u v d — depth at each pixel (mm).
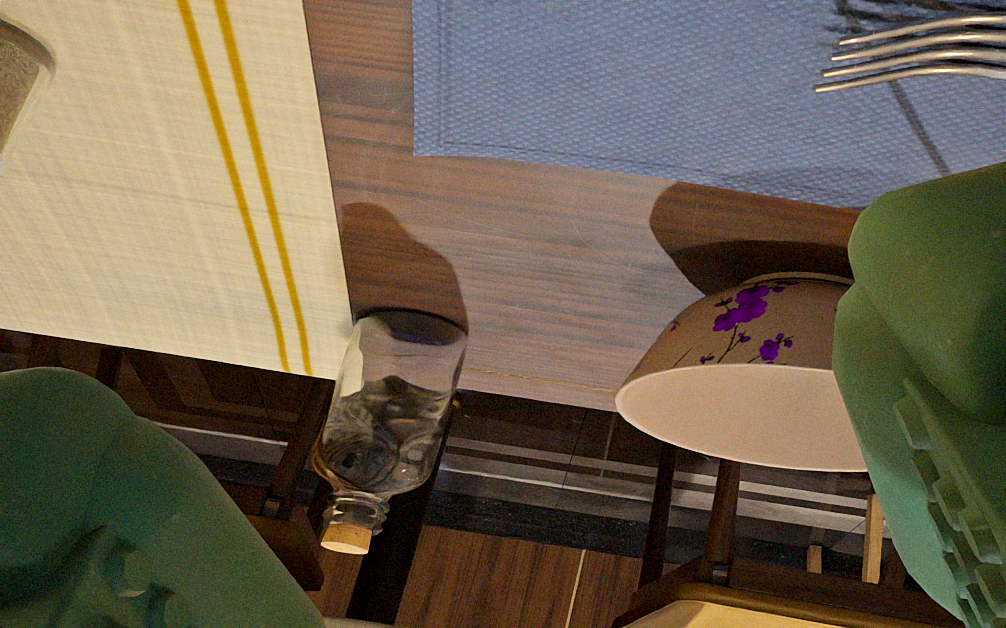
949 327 60
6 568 69
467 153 389
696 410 474
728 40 325
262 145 412
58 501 71
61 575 70
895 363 66
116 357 2783
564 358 541
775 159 371
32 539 70
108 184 455
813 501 3037
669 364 411
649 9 319
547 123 371
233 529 80
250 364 594
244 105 391
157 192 455
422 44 346
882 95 336
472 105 367
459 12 331
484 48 343
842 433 472
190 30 359
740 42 325
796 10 311
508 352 545
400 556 2391
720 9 314
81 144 431
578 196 414
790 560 3391
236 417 3121
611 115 363
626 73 344
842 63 327
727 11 315
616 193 408
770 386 480
